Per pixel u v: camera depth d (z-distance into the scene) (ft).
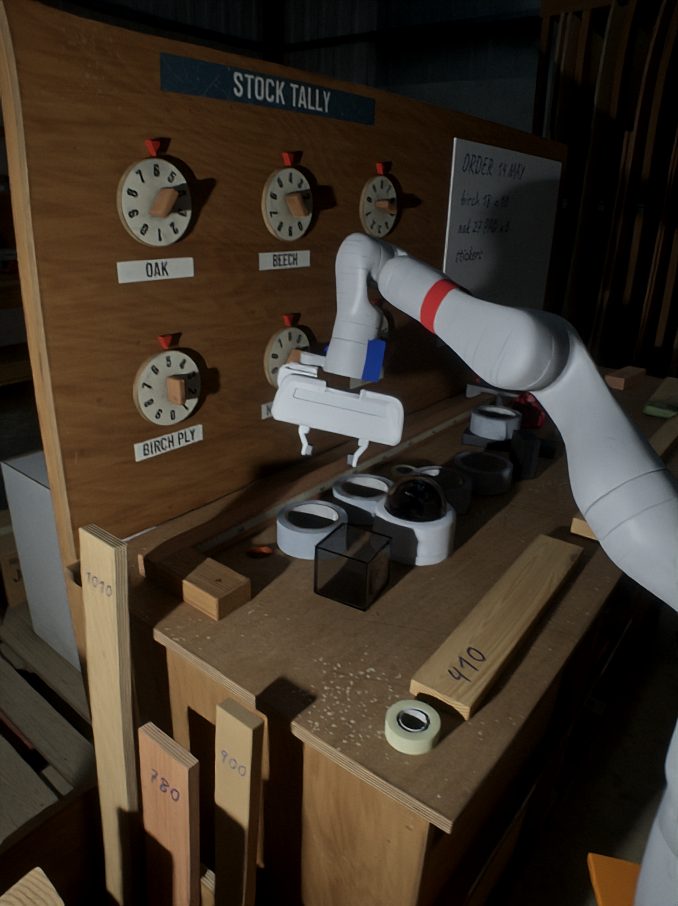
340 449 4.400
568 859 4.514
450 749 1.997
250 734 1.928
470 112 16.115
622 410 2.039
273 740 2.322
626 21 10.290
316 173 3.576
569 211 12.024
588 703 5.478
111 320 2.789
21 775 4.537
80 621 3.295
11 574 6.381
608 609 4.761
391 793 1.873
